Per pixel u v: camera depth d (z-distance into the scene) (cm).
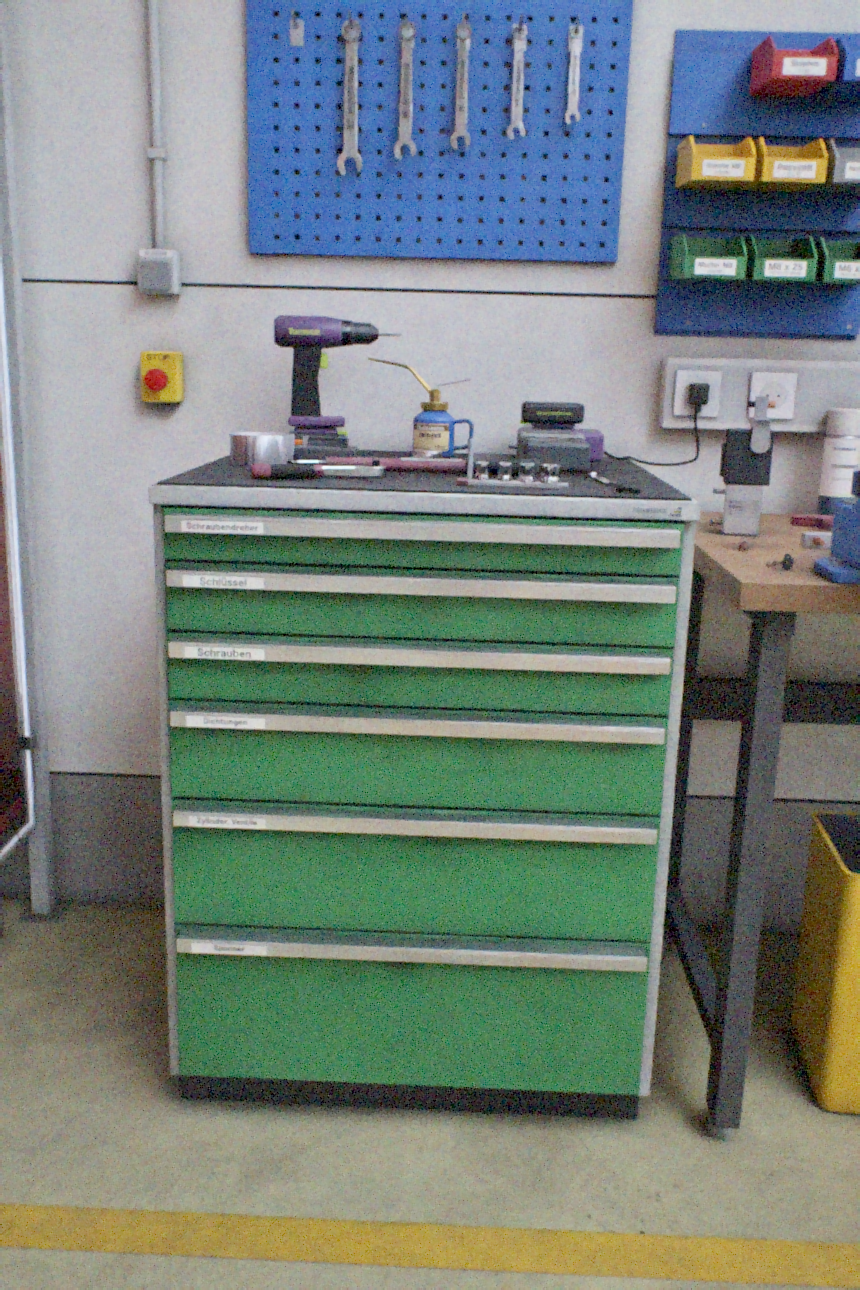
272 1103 185.3
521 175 212.8
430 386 222.3
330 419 209.6
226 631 160.9
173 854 169.1
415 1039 174.9
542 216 212.4
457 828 163.4
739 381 215.0
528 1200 165.4
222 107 211.7
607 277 216.5
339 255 217.0
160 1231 157.5
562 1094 183.1
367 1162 172.3
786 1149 177.7
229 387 223.6
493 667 157.6
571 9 204.1
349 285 218.4
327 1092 184.5
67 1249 153.9
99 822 246.1
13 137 210.9
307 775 165.4
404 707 163.3
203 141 213.2
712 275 198.5
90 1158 171.5
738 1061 174.5
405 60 205.4
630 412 222.2
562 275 216.7
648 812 165.0
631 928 169.4
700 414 215.8
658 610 158.0
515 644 159.9
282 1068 176.9
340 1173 169.8
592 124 208.4
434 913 169.9
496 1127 181.0
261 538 157.5
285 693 162.6
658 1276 152.1
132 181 215.3
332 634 160.4
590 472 181.0
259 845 168.2
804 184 198.4
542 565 157.1
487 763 164.1
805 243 203.2
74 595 234.5
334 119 209.7
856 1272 153.7
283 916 170.8
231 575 155.9
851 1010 182.0
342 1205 163.4
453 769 164.5
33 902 243.4
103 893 250.0
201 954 172.7
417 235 214.0
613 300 217.4
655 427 222.7
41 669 234.1
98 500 229.7
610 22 204.4
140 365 219.0
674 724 164.0
